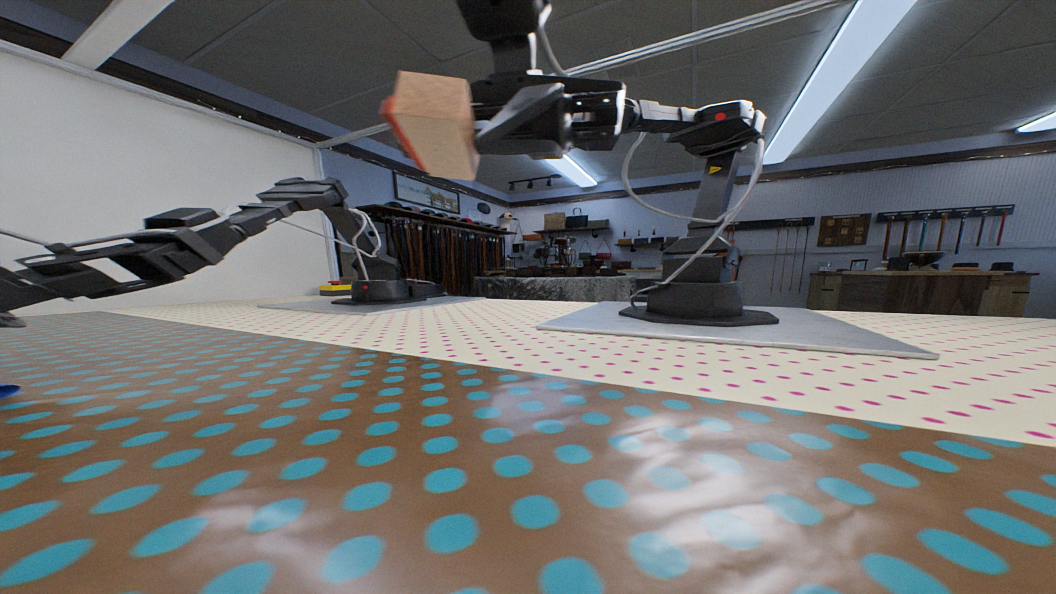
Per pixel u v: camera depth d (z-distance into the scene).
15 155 0.609
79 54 0.620
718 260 0.447
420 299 0.782
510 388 0.210
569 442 0.144
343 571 0.083
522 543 0.091
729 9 1.435
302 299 0.934
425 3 1.389
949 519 0.098
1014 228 2.846
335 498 0.109
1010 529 0.094
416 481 0.118
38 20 1.379
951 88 2.085
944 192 2.984
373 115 2.378
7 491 0.114
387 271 0.775
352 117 2.405
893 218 3.109
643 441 0.144
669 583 0.079
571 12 1.445
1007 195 2.828
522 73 0.208
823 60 1.760
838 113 2.409
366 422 0.164
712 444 0.141
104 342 0.363
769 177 3.494
